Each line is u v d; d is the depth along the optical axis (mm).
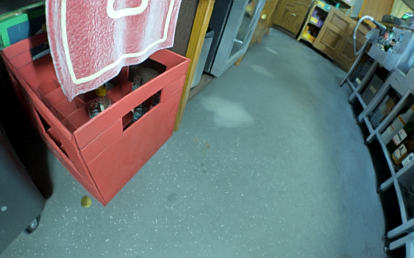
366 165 690
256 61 1218
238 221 410
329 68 2041
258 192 481
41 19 357
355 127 966
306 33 2610
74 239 294
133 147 358
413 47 489
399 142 539
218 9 519
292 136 699
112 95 536
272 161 577
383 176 660
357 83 1234
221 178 494
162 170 475
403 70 607
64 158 308
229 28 541
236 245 363
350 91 1614
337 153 696
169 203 414
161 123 431
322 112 947
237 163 543
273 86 990
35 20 342
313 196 499
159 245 337
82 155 221
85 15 139
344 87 1620
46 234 277
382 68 1162
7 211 158
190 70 419
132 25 207
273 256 348
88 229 320
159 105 369
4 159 138
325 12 2362
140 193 415
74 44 152
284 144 652
